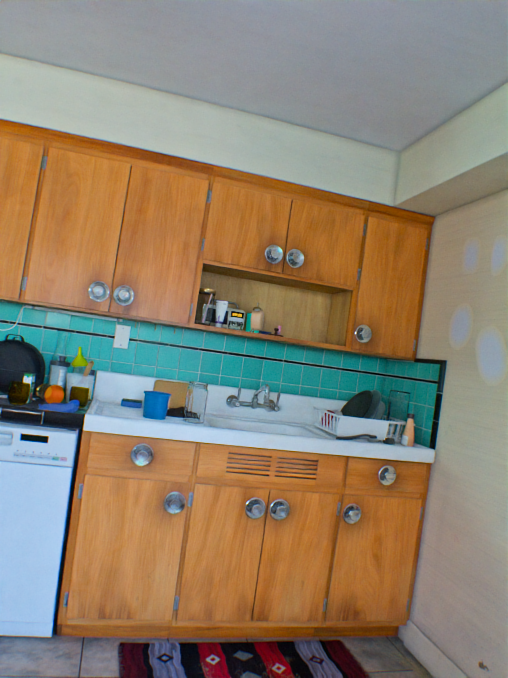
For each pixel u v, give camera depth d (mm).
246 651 2098
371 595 2273
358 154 2518
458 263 2385
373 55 1798
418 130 2309
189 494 2079
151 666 1906
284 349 2748
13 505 1861
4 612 1863
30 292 2152
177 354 2607
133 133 2248
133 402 2423
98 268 2221
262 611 2146
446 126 2185
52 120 2163
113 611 1993
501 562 1854
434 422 2370
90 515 1973
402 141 2445
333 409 2674
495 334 2074
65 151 2186
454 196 2303
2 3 1761
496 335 2068
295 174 2436
